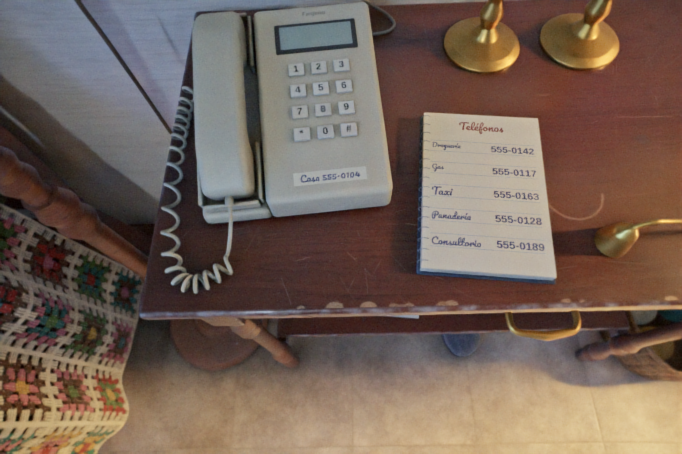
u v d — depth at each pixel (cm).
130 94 71.2
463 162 43.3
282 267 40.2
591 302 38.2
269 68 41.4
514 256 38.9
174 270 40.1
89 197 103.9
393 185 43.6
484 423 101.7
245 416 103.6
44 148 85.0
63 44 61.7
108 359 90.7
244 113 38.4
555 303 38.2
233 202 38.6
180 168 43.5
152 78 68.0
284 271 40.1
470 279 39.3
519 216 40.6
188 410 104.5
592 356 99.9
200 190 39.3
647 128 45.8
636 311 104.6
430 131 44.9
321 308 38.6
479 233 40.0
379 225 41.8
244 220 42.4
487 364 107.3
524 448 99.3
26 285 66.8
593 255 40.0
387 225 41.8
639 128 45.8
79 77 67.6
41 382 71.5
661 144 44.9
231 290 39.4
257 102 42.6
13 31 59.8
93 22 46.0
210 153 36.9
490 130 44.8
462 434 100.8
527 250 39.2
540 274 38.2
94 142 83.4
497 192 41.7
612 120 46.3
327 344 110.3
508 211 40.8
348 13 42.7
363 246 40.9
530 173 42.5
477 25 49.6
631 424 100.9
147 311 38.8
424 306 38.4
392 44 51.8
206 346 107.5
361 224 41.9
